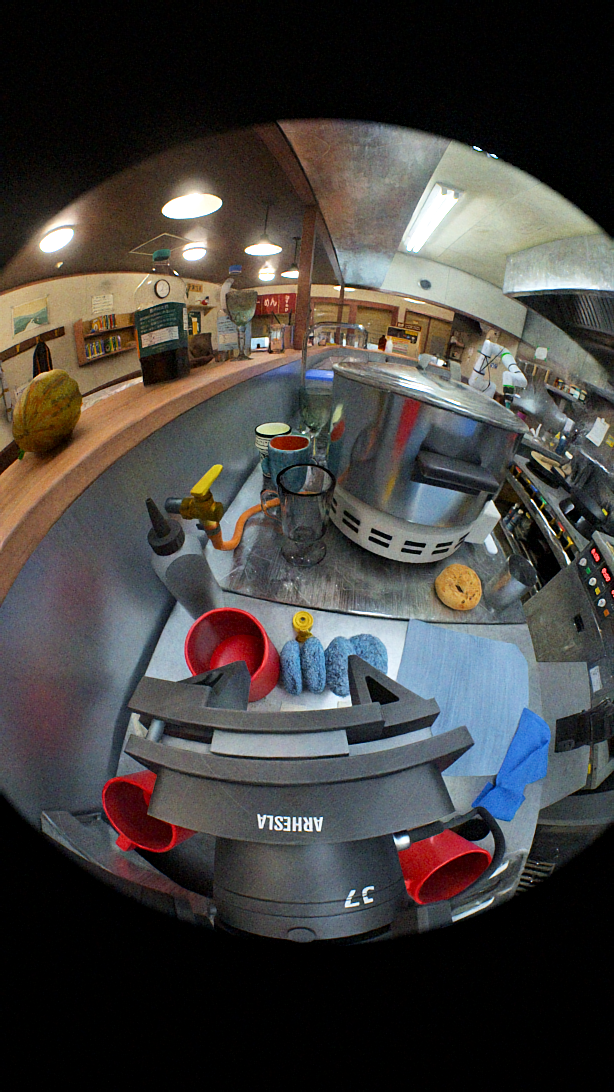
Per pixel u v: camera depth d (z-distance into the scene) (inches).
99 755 4.08
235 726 2.03
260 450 18.74
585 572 24.09
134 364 69.11
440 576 13.77
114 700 6.46
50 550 4.29
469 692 9.19
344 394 10.17
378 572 14.73
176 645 10.22
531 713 7.44
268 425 19.59
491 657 10.51
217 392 12.00
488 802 4.13
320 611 12.65
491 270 34.03
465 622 12.39
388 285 59.96
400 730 2.87
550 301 24.83
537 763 4.80
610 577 17.94
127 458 7.52
